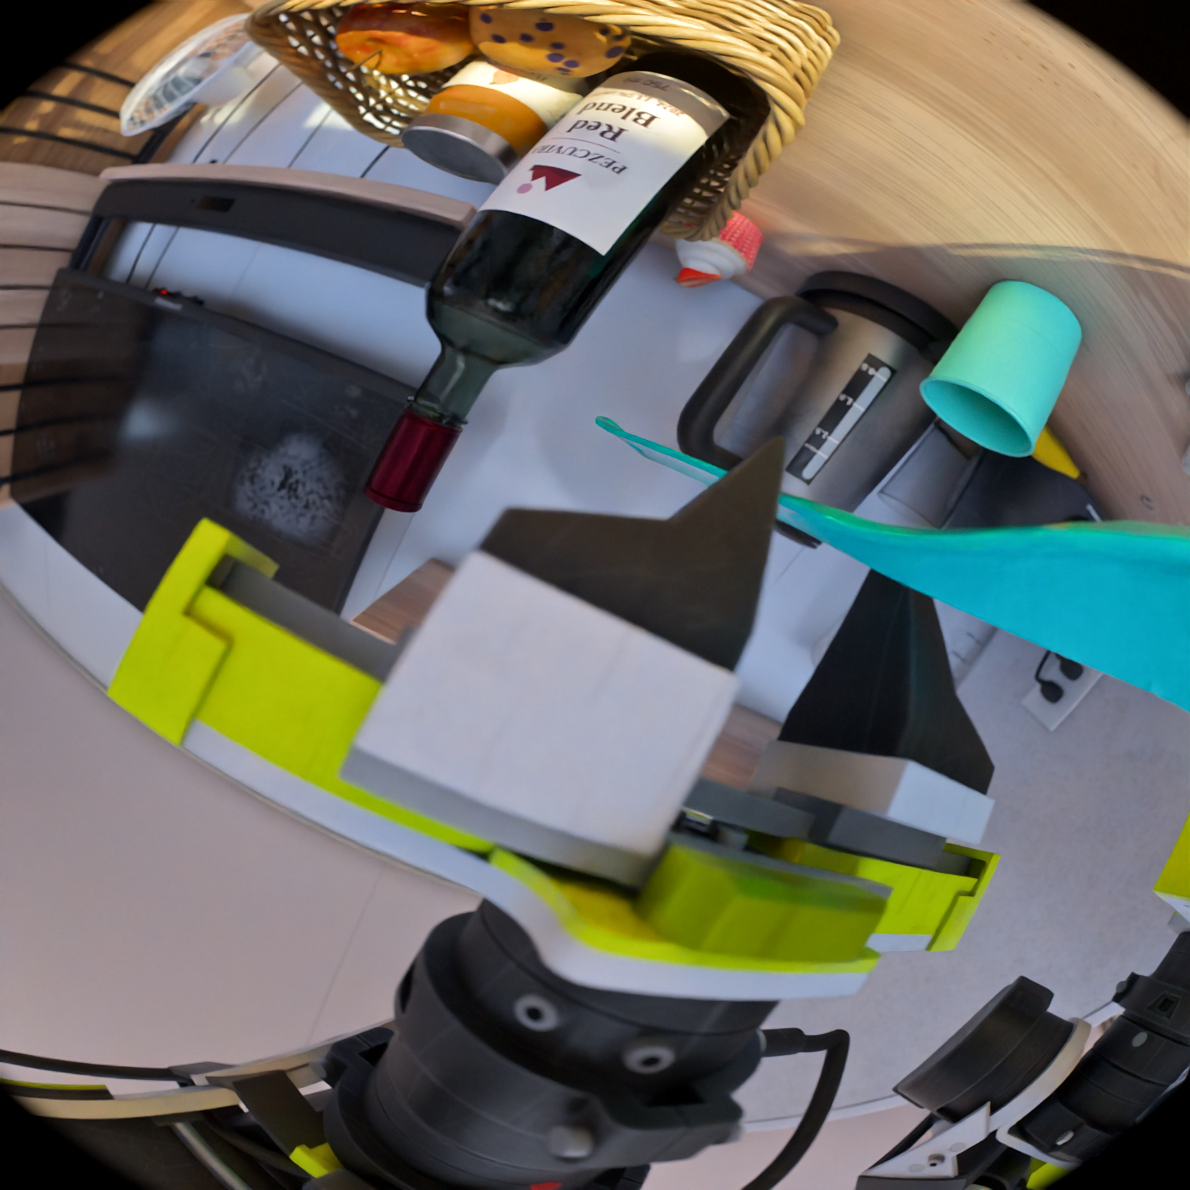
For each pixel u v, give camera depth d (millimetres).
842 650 98
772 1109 279
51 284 266
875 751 74
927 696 75
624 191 137
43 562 613
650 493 517
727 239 265
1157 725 249
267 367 331
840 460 312
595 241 150
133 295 283
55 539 417
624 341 447
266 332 317
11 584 652
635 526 64
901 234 180
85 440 356
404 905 774
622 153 124
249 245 385
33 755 491
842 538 95
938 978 298
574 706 53
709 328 435
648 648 57
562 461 507
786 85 59
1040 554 59
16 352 283
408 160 344
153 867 525
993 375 164
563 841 51
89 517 400
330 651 61
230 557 62
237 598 58
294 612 60
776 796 90
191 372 329
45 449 359
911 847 75
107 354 311
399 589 459
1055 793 334
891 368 272
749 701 627
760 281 370
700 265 292
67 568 613
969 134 70
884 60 51
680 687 57
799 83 64
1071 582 58
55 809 455
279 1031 396
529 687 52
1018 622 70
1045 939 228
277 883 665
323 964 567
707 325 433
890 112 84
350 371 334
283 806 816
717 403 290
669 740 55
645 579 61
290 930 594
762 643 588
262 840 727
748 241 272
